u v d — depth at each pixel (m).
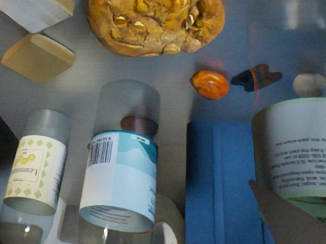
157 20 0.323
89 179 0.389
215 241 0.397
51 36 0.406
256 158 0.262
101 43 0.368
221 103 0.445
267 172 0.246
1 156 0.924
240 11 0.339
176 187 0.640
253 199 0.412
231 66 0.394
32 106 0.523
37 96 0.502
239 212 0.408
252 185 0.131
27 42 0.395
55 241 0.789
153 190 0.386
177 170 0.593
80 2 0.362
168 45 0.358
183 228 0.684
